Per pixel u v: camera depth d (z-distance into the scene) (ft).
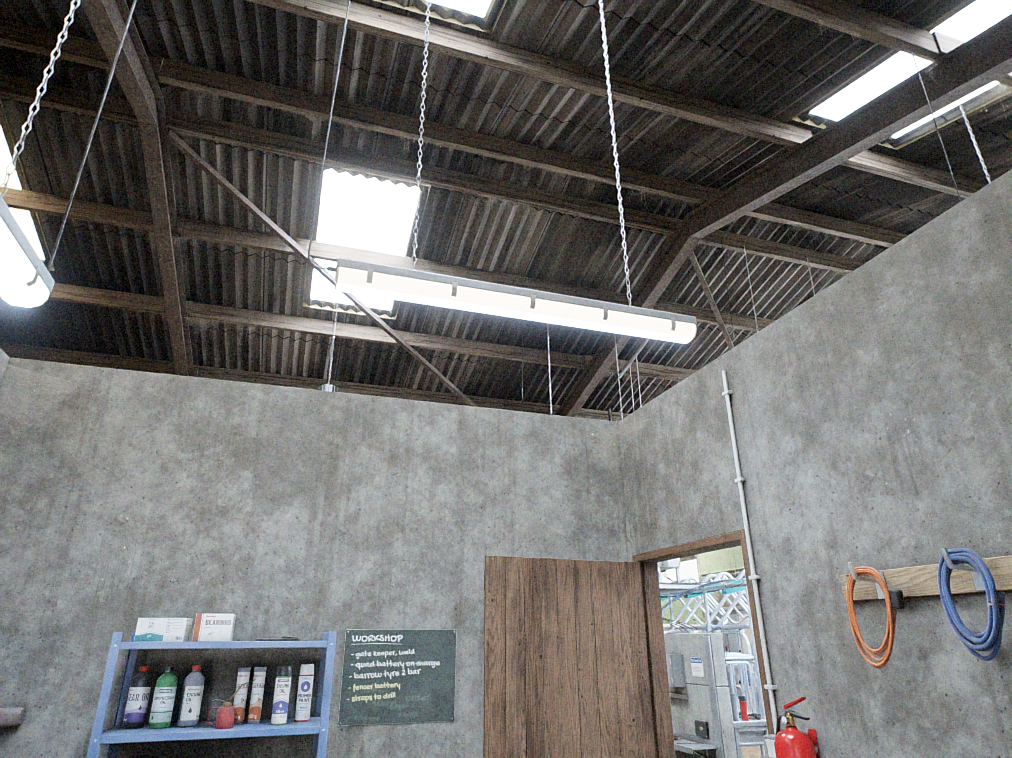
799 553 8.773
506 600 11.413
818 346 8.880
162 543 10.610
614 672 11.703
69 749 9.278
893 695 7.203
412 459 12.486
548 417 13.782
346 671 10.762
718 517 10.536
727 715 19.275
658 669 12.199
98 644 9.839
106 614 10.011
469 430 13.090
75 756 9.271
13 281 5.220
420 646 11.272
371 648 11.012
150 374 11.526
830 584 8.214
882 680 7.355
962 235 7.054
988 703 6.240
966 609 6.545
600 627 11.912
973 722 6.352
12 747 9.090
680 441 11.853
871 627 7.572
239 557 10.896
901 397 7.546
